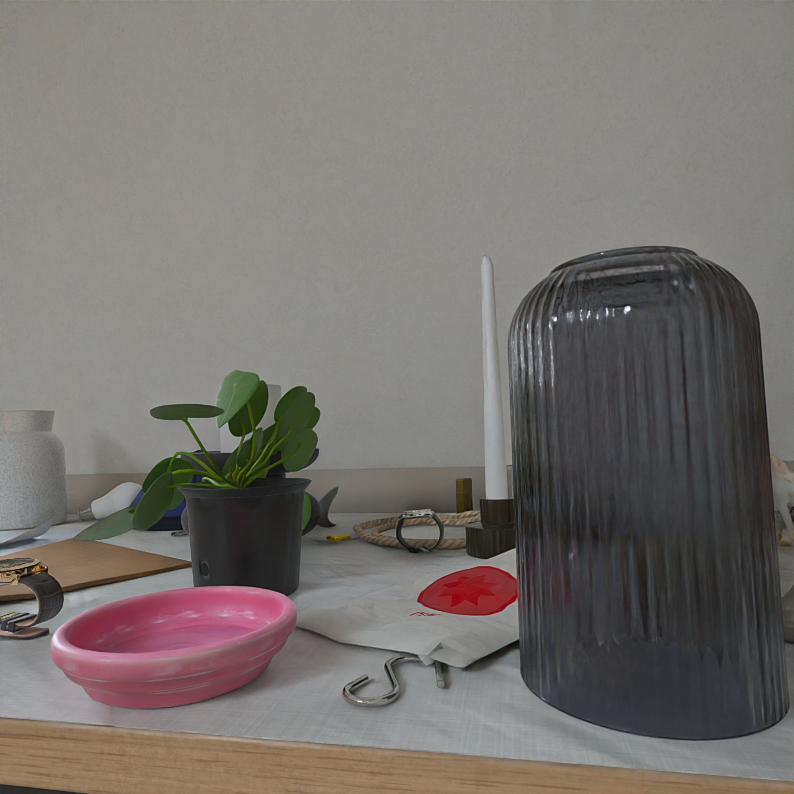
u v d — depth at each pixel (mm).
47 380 1025
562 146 749
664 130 723
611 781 218
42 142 868
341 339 900
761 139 709
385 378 911
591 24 696
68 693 296
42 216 912
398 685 284
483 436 919
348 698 273
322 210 833
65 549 677
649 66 702
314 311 891
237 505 439
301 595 466
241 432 494
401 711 266
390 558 595
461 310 851
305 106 785
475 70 735
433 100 756
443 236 817
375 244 837
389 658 329
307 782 242
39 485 897
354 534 709
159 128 830
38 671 326
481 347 866
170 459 492
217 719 264
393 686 283
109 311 953
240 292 901
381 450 960
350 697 273
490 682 294
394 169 795
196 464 624
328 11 739
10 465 883
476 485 938
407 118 769
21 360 1019
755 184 728
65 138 859
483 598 417
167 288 920
